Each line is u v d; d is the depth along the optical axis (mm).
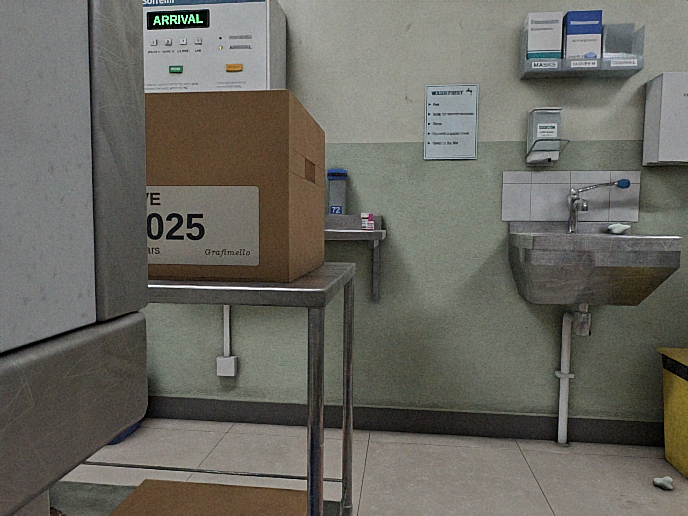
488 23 1993
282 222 724
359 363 2151
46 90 113
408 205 2080
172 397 2260
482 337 2082
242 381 2219
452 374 2107
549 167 2004
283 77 2053
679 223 1961
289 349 2183
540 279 1727
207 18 1852
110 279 136
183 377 2251
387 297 2117
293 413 2197
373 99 2067
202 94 725
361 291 2128
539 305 2046
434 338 2106
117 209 138
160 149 738
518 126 2007
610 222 1975
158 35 1878
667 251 1616
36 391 109
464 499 1626
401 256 2098
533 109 1908
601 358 2031
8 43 102
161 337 2250
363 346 2144
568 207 2001
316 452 681
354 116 2080
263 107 716
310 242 896
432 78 2033
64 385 118
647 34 1927
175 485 1124
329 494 1649
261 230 729
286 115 713
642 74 1939
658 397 2016
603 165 1979
